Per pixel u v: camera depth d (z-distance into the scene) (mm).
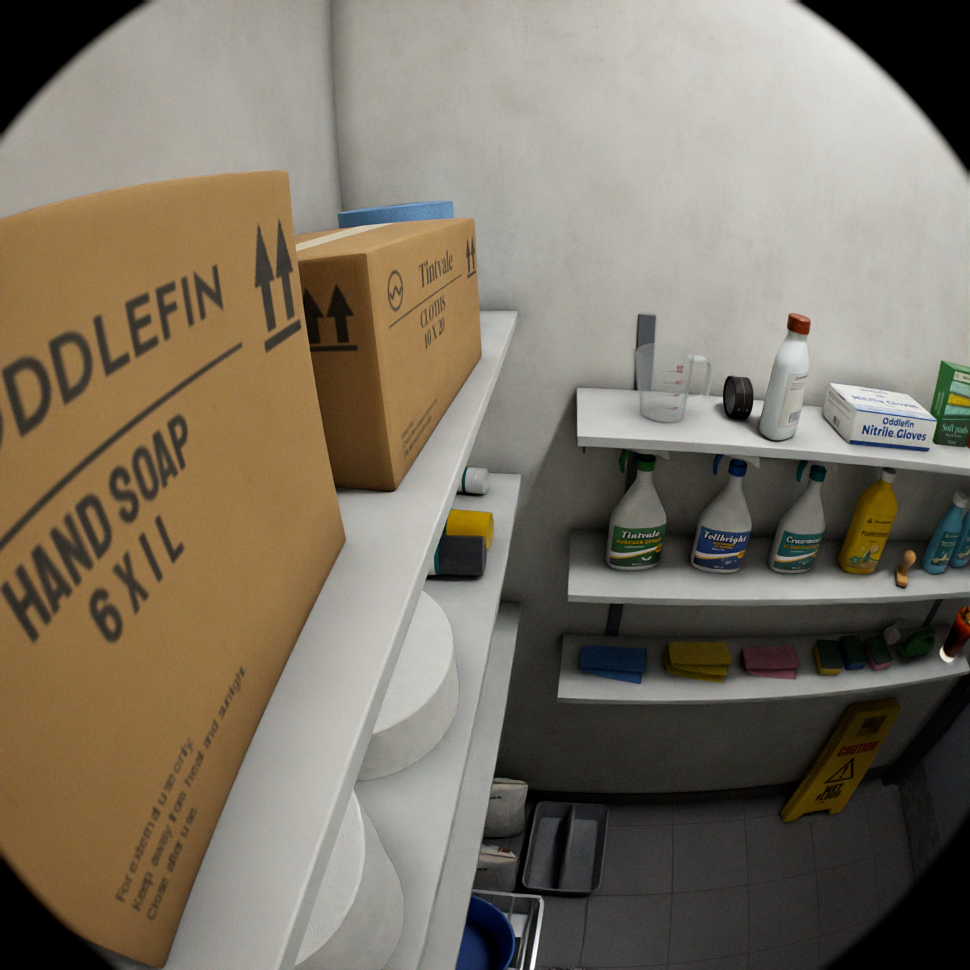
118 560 146
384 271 344
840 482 940
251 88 492
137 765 142
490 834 1607
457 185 788
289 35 526
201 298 183
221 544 211
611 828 1651
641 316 855
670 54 587
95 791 117
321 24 598
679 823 1619
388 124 738
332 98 711
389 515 385
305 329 280
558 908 1392
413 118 728
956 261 619
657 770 1591
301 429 285
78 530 127
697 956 1123
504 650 1118
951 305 672
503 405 995
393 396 386
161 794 151
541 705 1458
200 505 195
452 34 628
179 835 155
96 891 100
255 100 510
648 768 1589
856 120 550
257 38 460
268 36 480
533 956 1031
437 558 782
